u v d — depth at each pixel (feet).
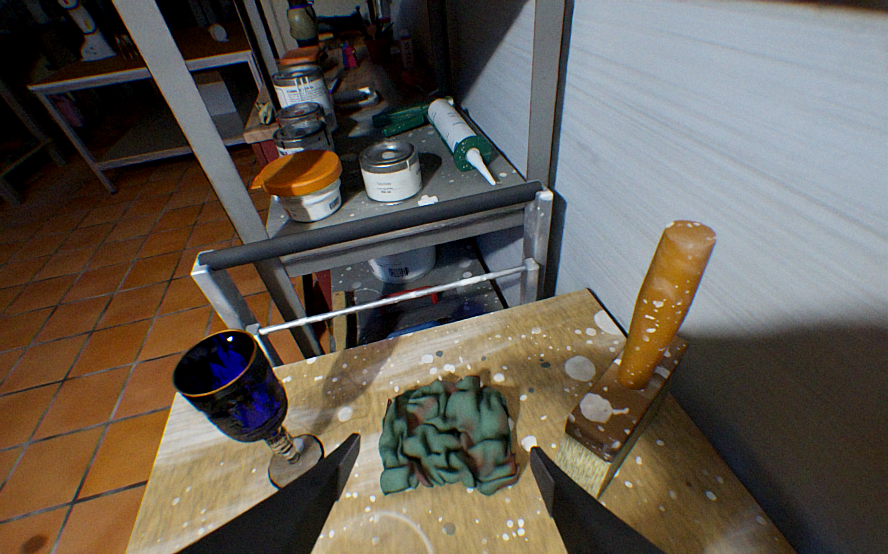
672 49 1.002
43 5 12.330
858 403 0.767
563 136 1.644
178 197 8.564
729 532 0.949
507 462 1.045
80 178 9.958
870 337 0.721
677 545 0.940
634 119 1.199
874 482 0.772
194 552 0.314
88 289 6.370
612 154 1.347
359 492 1.105
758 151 0.845
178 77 1.149
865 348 0.733
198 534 1.066
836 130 0.697
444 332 1.512
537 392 1.281
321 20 6.243
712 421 1.174
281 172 1.782
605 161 1.396
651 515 0.992
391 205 1.885
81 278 6.624
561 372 1.327
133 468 3.992
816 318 0.807
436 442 1.073
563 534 0.451
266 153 3.119
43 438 4.369
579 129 1.512
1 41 9.851
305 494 0.418
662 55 1.037
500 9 1.962
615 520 0.408
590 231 1.610
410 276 3.169
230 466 1.200
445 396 1.239
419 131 2.552
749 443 1.055
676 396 1.313
